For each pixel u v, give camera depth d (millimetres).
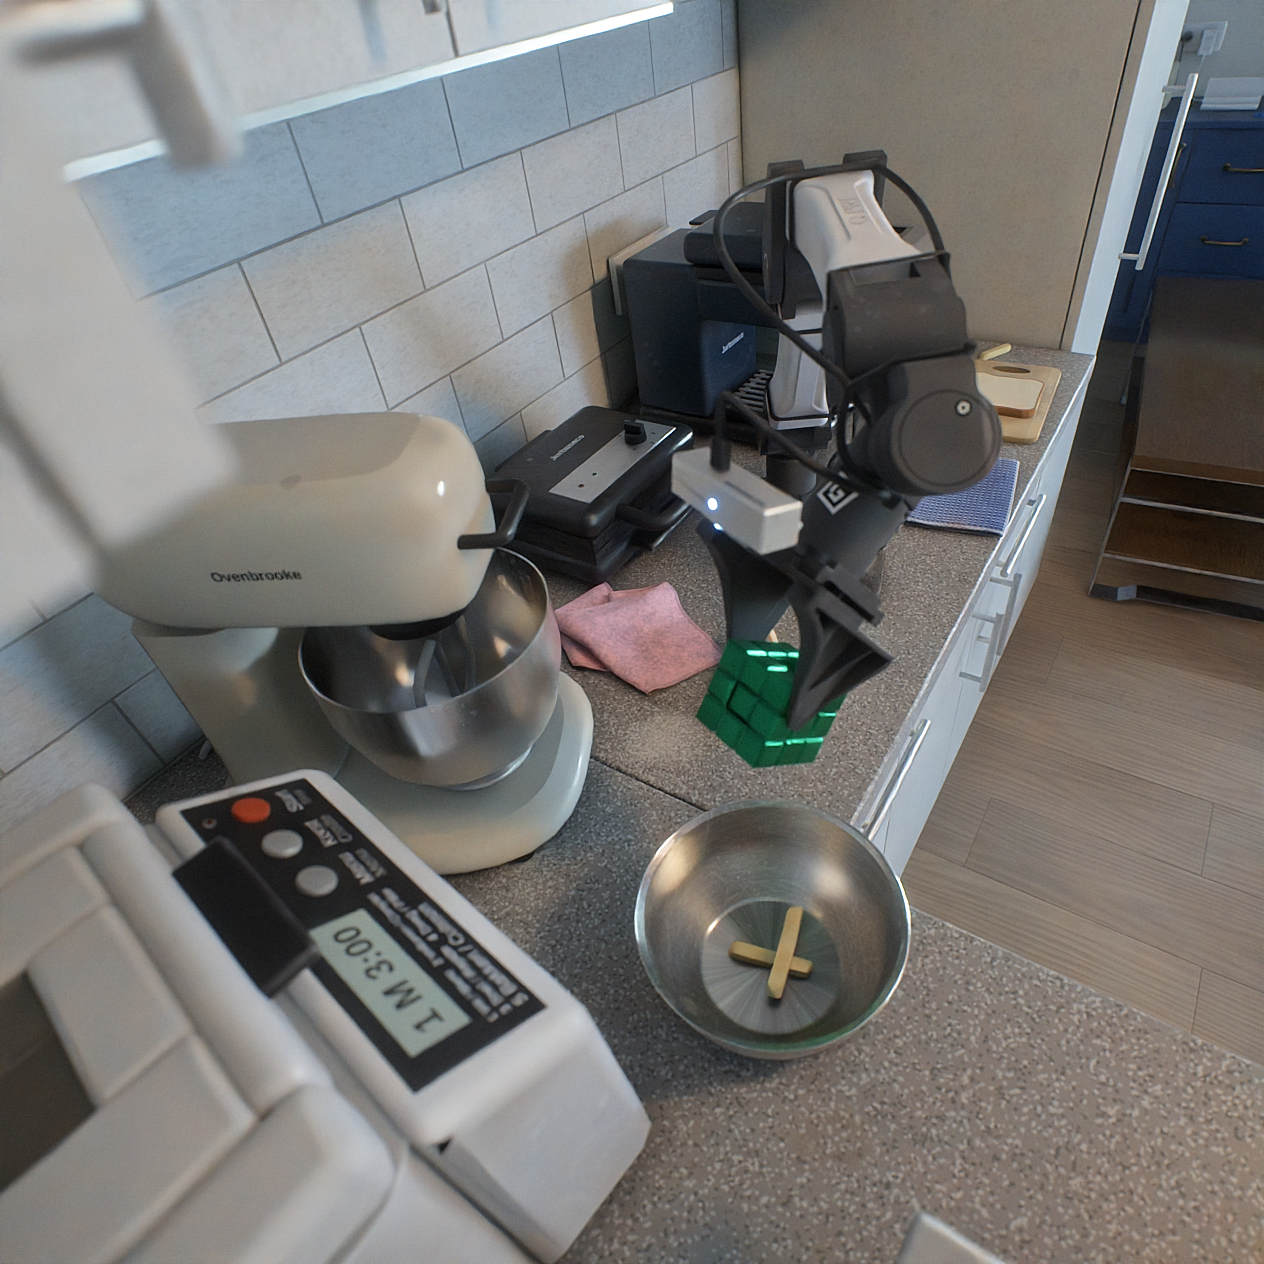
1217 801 1630
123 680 733
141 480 87
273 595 539
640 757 741
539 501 888
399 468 496
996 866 1580
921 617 839
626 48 1041
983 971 560
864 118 1216
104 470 83
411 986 347
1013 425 1088
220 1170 253
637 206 1159
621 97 1061
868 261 496
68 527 88
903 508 479
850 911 582
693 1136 503
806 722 523
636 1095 475
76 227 75
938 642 809
